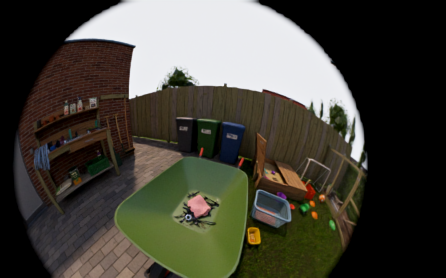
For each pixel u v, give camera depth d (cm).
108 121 153.4
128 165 194.0
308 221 66.0
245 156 242.2
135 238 31.6
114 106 152.3
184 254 32.9
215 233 52.4
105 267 37.6
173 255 30.3
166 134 328.1
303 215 77.6
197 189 95.4
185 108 261.0
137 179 156.3
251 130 207.7
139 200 53.4
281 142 178.8
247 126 210.0
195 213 68.9
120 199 114.7
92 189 118.7
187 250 36.5
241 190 65.1
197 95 227.6
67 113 62.7
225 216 58.8
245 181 68.7
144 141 347.7
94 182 134.0
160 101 281.3
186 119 213.3
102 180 142.4
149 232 40.9
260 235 76.2
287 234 66.8
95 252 45.5
